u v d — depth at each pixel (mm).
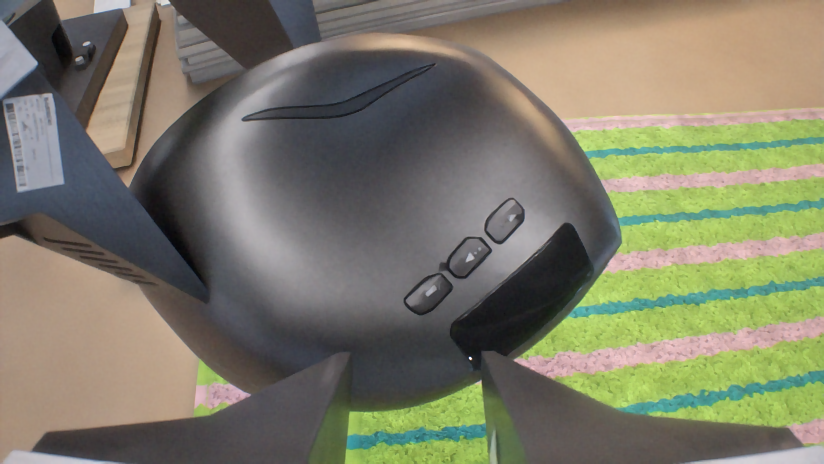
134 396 277
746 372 261
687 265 303
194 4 162
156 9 494
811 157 349
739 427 78
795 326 274
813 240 307
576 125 376
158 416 270
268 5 151
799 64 420
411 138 145
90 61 409
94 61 408
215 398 271
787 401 249
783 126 369
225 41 167
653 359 271
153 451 76
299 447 78
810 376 256
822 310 278
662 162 352
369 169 142
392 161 144
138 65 426
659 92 400
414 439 255
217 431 83
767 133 365
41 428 265
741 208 325
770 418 245
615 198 335
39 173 105
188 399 275
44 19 373
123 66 427
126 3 525
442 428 257
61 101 108
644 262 306
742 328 277
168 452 76
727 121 373
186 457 75
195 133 136
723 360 267
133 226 123
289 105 136
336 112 139
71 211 111
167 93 431
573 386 266
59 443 76
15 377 284
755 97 395
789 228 314
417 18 457
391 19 452
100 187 116
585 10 472
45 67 385
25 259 336
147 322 304
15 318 308
